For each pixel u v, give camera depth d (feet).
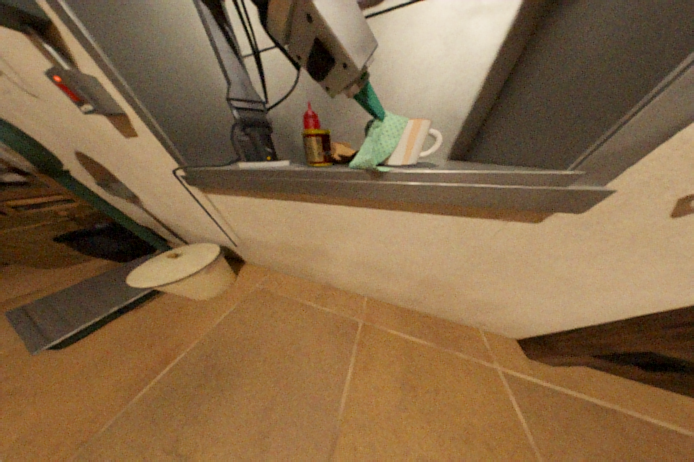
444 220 0.921
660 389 1.263
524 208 0.662
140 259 2.781
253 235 1.947
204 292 2.037
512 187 0.624
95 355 1.581
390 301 1.978
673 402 1.197
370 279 1.742
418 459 1.001
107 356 1.570
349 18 0.408
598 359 1.102
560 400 1.221
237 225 1.897
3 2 0.746
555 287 0.994
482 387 1.299
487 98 1.177
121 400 1.280
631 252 0.718
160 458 1.027
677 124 0.431
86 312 1.831
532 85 0.840
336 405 1.225
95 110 1.065
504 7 0.912
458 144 1.426
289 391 1.304
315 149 0.932
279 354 1.549
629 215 0.629
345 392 1.296
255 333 1.739
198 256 1.925
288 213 1.382
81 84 0.984
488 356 1.493
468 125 1.315
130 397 1.295
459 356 1.501
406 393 1.277
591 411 1.166
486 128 1.206
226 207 1.675
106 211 1.986
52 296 2.062
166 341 1.686
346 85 0.583
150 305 2.107
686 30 0.383
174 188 1.763
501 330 1.581
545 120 0.711
